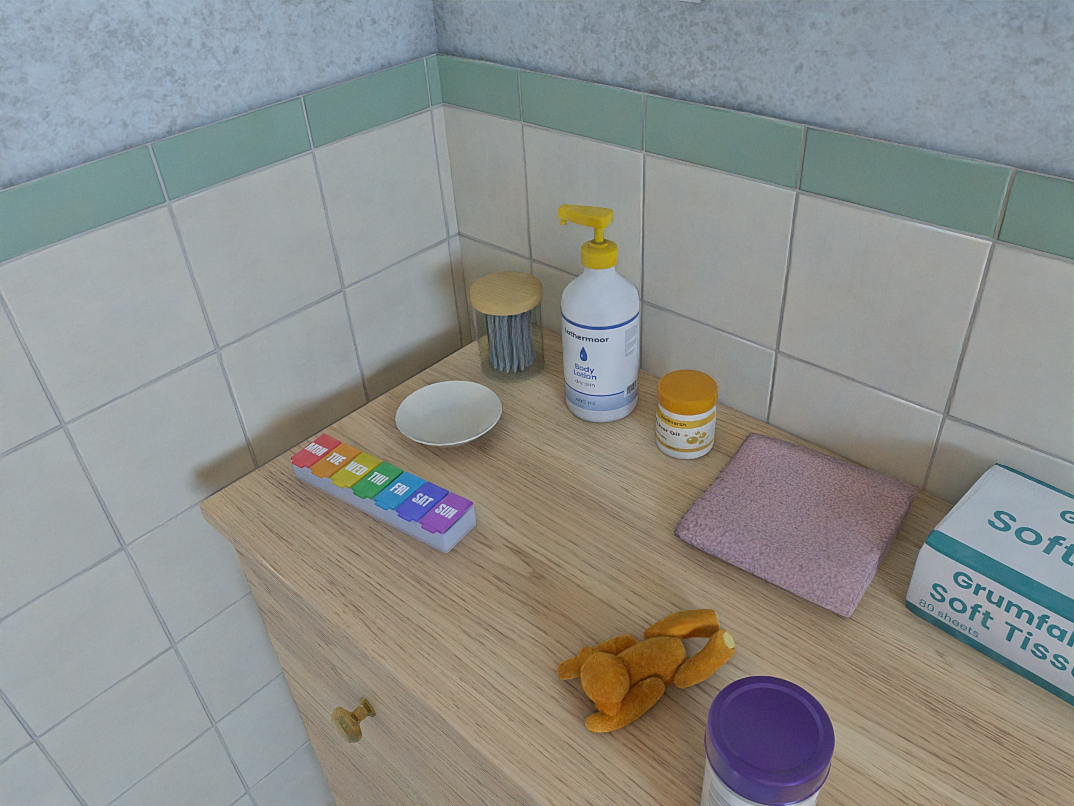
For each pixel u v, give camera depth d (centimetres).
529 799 52.7
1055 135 53.3
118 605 84.4
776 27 62.6
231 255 79.2
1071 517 58.5
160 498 83.4
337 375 94.5
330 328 91.3
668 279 80.9
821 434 77.0
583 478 75.6
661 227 78.4
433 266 99.1
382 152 87.6
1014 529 57.9
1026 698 55.3
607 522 70.9
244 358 84.6
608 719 54.5
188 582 89.9
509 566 67.6
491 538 70.2
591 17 73.6
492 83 84.5
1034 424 62.5
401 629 63.1
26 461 72.1
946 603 58.5
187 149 72.3
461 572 67.4
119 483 79.4
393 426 83.4
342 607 65.1
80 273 69.6
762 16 62.9
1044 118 53.2
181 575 88.8
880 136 61.1
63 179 65.9
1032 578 54.3
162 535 85.2
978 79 54.8
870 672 57.7
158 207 72.5
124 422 77.5
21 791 83.9
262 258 81.8
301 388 91.4
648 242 80.4
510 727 56.0
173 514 85.3
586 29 74.6
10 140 62.9
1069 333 57.6
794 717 41.1
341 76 81.7
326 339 91.4
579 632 61.9
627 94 73.8
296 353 89.2
